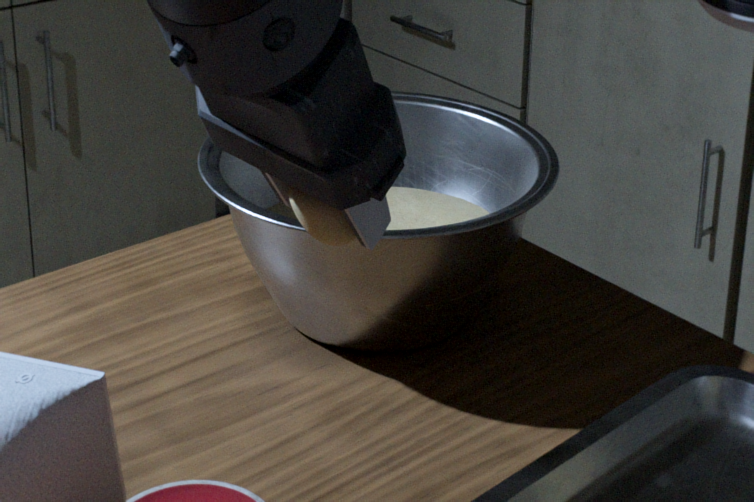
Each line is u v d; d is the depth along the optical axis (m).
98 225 2.756
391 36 2.896
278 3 0.584
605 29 2.414
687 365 0.917
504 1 2.602
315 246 0.859
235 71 0.604
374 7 2.921
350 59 0.639
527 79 2.621
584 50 2.465
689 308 2.395
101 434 0.727
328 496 0.781
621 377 0.902
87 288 1.006
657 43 2.328
